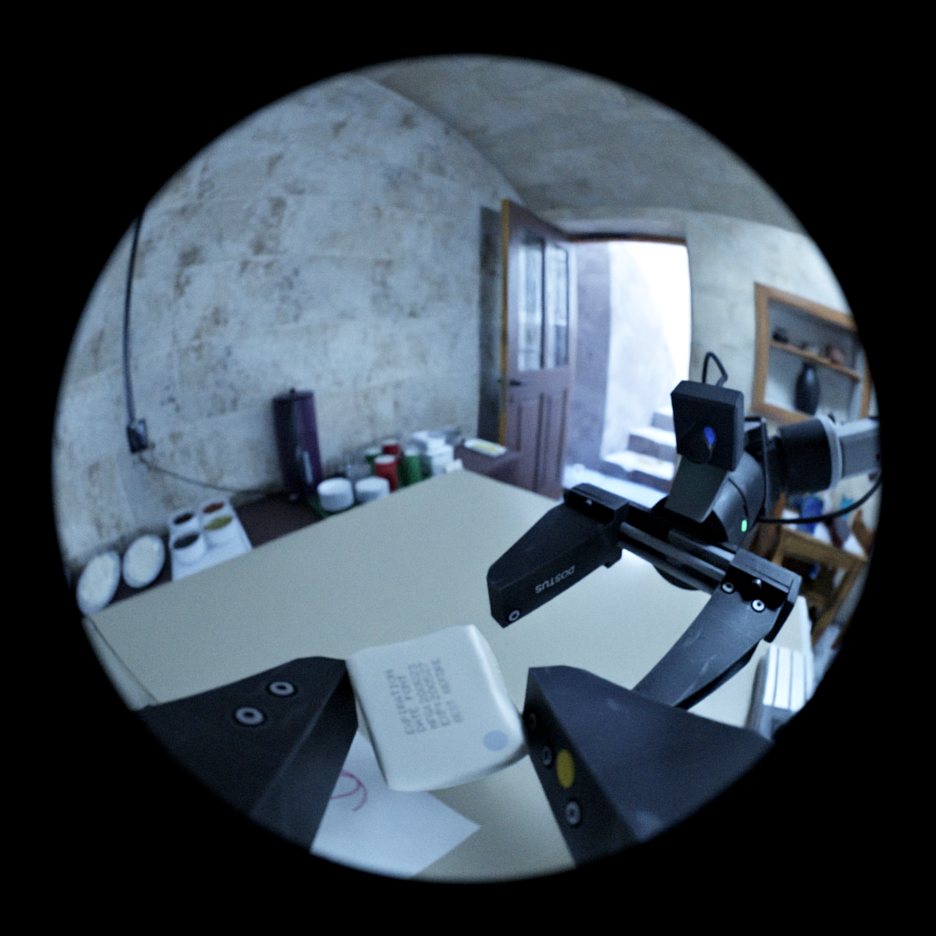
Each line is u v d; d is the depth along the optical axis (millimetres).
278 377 1095
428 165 1181
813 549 827
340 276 1141
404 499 961
